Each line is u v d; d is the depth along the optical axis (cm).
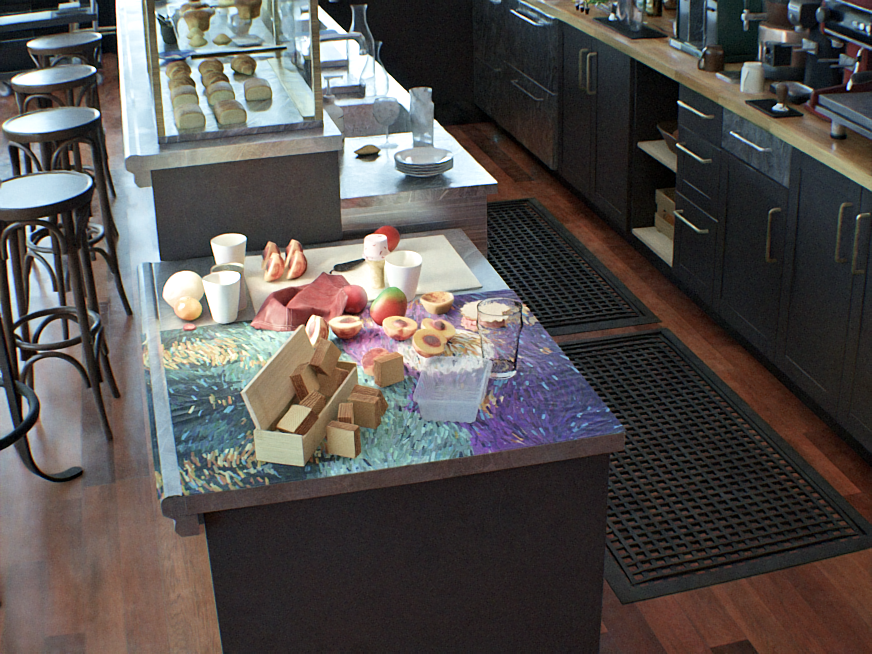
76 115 457.0
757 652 291.5
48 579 325.3
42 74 527.4
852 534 334.0
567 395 242.8
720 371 428.8
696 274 460.9
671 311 475.8
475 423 233.7
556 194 604.3
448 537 231.6
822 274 370.4
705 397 411.0
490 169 642.8
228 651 230.1
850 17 342.3
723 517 344.6
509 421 234.1
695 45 469.8
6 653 296.0
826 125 380.9
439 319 276.8
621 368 430.7
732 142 416.5
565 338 456.3
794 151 375.9
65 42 592.1
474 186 330.2
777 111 390.8
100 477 373.8
